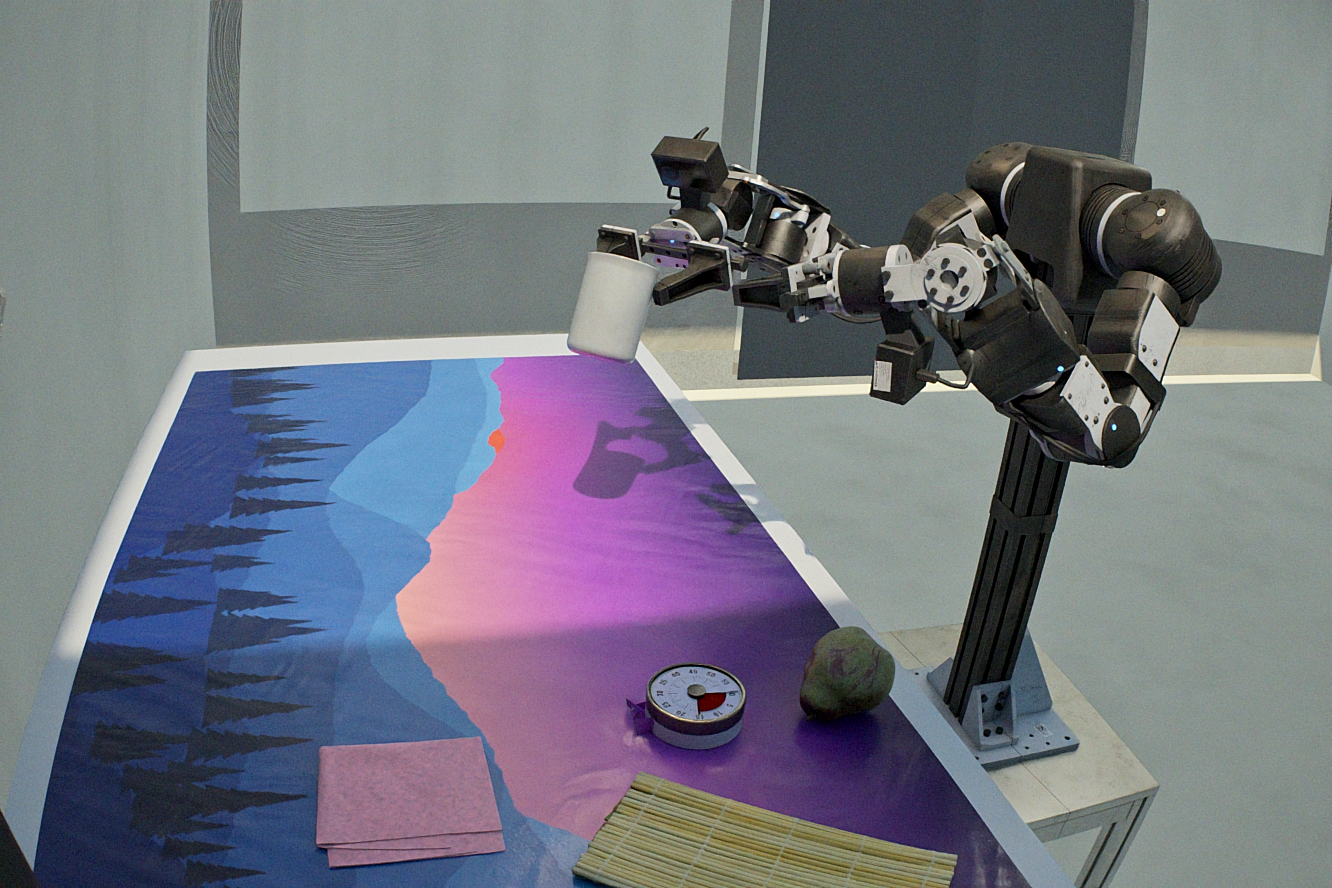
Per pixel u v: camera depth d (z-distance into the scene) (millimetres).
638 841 647
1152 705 2061
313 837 626
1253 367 4627
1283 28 3839
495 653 855
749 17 3239
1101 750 1230
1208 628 2368
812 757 752
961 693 1271
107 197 1755
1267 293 4457
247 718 735
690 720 744
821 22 3247
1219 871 1538
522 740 751
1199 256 847
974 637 1241
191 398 1345
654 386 1499
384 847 624
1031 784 1170
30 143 1238
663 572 1003
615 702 802
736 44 3269
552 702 798
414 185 3175
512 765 723
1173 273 856
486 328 3451
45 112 1292
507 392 1439
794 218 1086
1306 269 4489
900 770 740
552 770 721
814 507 2926
